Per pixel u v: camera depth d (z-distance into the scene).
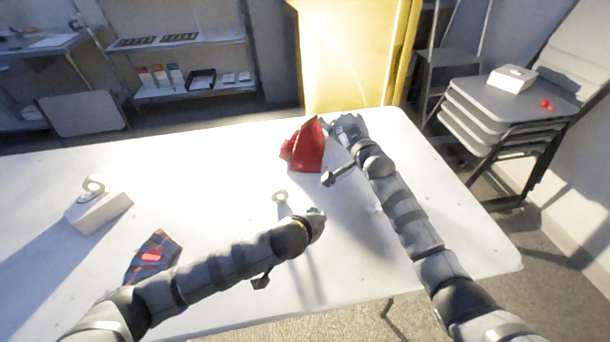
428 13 2.177
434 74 2.218
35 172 0.896
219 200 0.770
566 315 1.141
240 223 0.707
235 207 0.748
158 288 0.341
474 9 1.699
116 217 0.739
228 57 2.519
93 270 0.625
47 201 0.795
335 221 0.699
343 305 0.551
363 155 0.505
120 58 2.359
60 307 0.566
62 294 0.586
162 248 0.643
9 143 2.278
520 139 1.109
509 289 1.229
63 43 1.763
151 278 0.355
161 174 0.862
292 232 0.372
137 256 0.629
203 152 0.938
